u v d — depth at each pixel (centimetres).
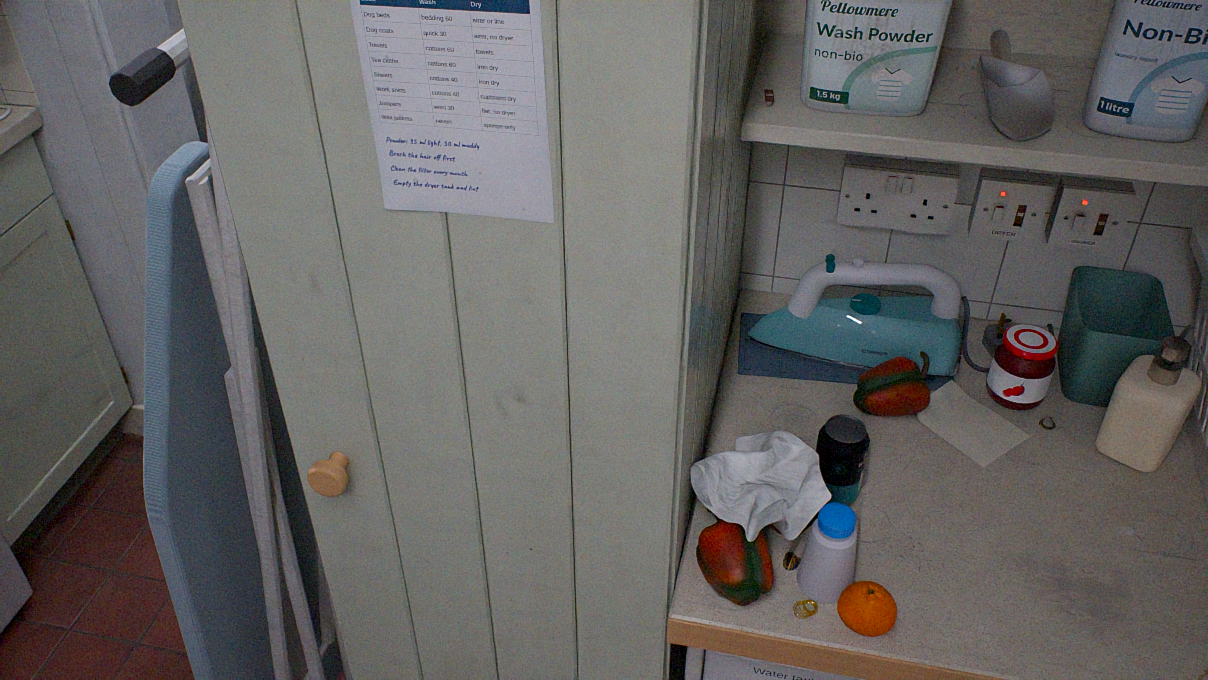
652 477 102.9
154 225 106.9
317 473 108.1
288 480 150.0
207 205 105.9
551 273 90.5
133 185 215.0
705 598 114.5
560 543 112.2
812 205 148.1
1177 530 121.6
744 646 112.3
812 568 112.1
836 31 111.1
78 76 201.4
